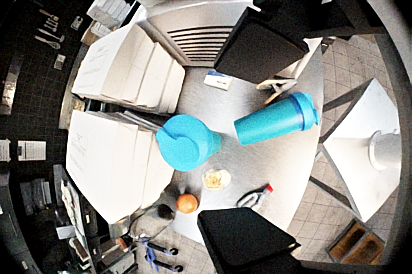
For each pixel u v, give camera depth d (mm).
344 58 825
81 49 907
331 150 252
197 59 344
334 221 768
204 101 386
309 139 279
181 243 1333
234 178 341
